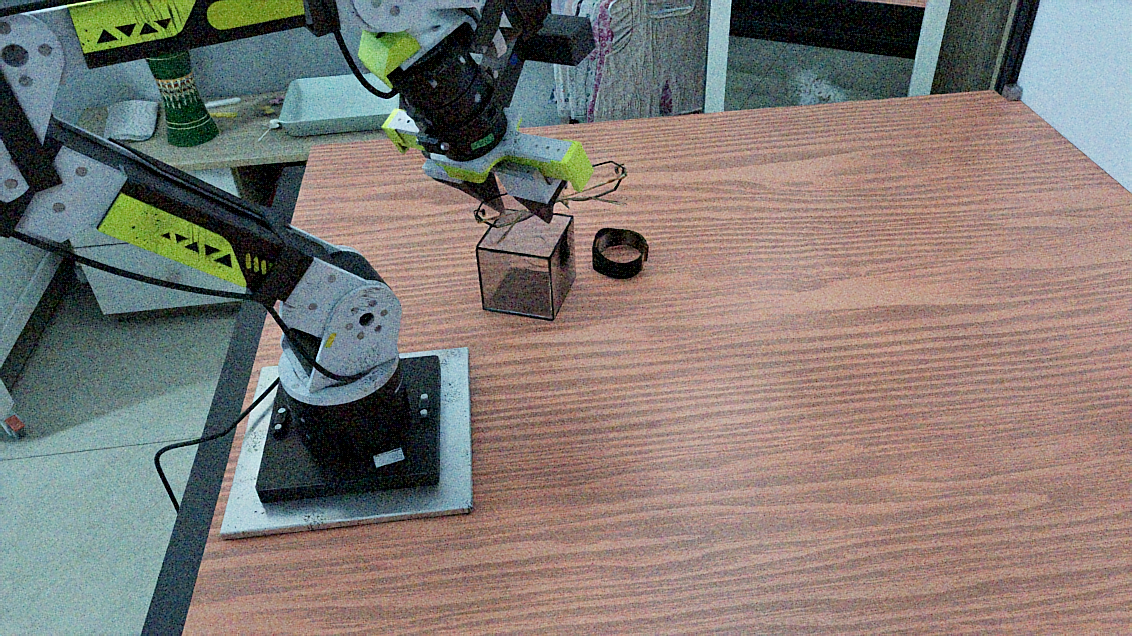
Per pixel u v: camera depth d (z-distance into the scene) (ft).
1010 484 2.308
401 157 3.830
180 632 2.059
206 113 6.651
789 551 2.167
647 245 3.130
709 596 2.076
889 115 3.990
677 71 6.430
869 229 3.269
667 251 3.200
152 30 1.598
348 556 2.199
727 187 3.540
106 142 1.830
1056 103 3.806
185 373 6.830
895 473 2.350
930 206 3.380
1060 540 2.166
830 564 2.134
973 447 2.413
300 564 2.185
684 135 3.903
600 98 6.335
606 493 2.329
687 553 2.173
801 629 2.001
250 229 1.909
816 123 3.952
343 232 3.372
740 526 2.231
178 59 6.294
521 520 2.269
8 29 1.476
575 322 2.897
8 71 1.505
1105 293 2.924
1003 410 2.519
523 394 2.636
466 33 2.037
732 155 3.746
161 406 6.548
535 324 2.895
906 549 2.161
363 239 3.329
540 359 2.758
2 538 5.635
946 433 2.457
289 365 2.316
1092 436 2.430
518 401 2.614
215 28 1.656
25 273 6.693
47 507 5.824
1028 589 2.063
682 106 6.607
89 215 1.713
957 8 4.509
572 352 2.779
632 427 2.515
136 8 1.562
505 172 2.205
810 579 2.103
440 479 2.348
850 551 2.162
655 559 2.162
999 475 2.333
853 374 2.657
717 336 2.817
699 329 2.847
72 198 1.680
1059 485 2.300
